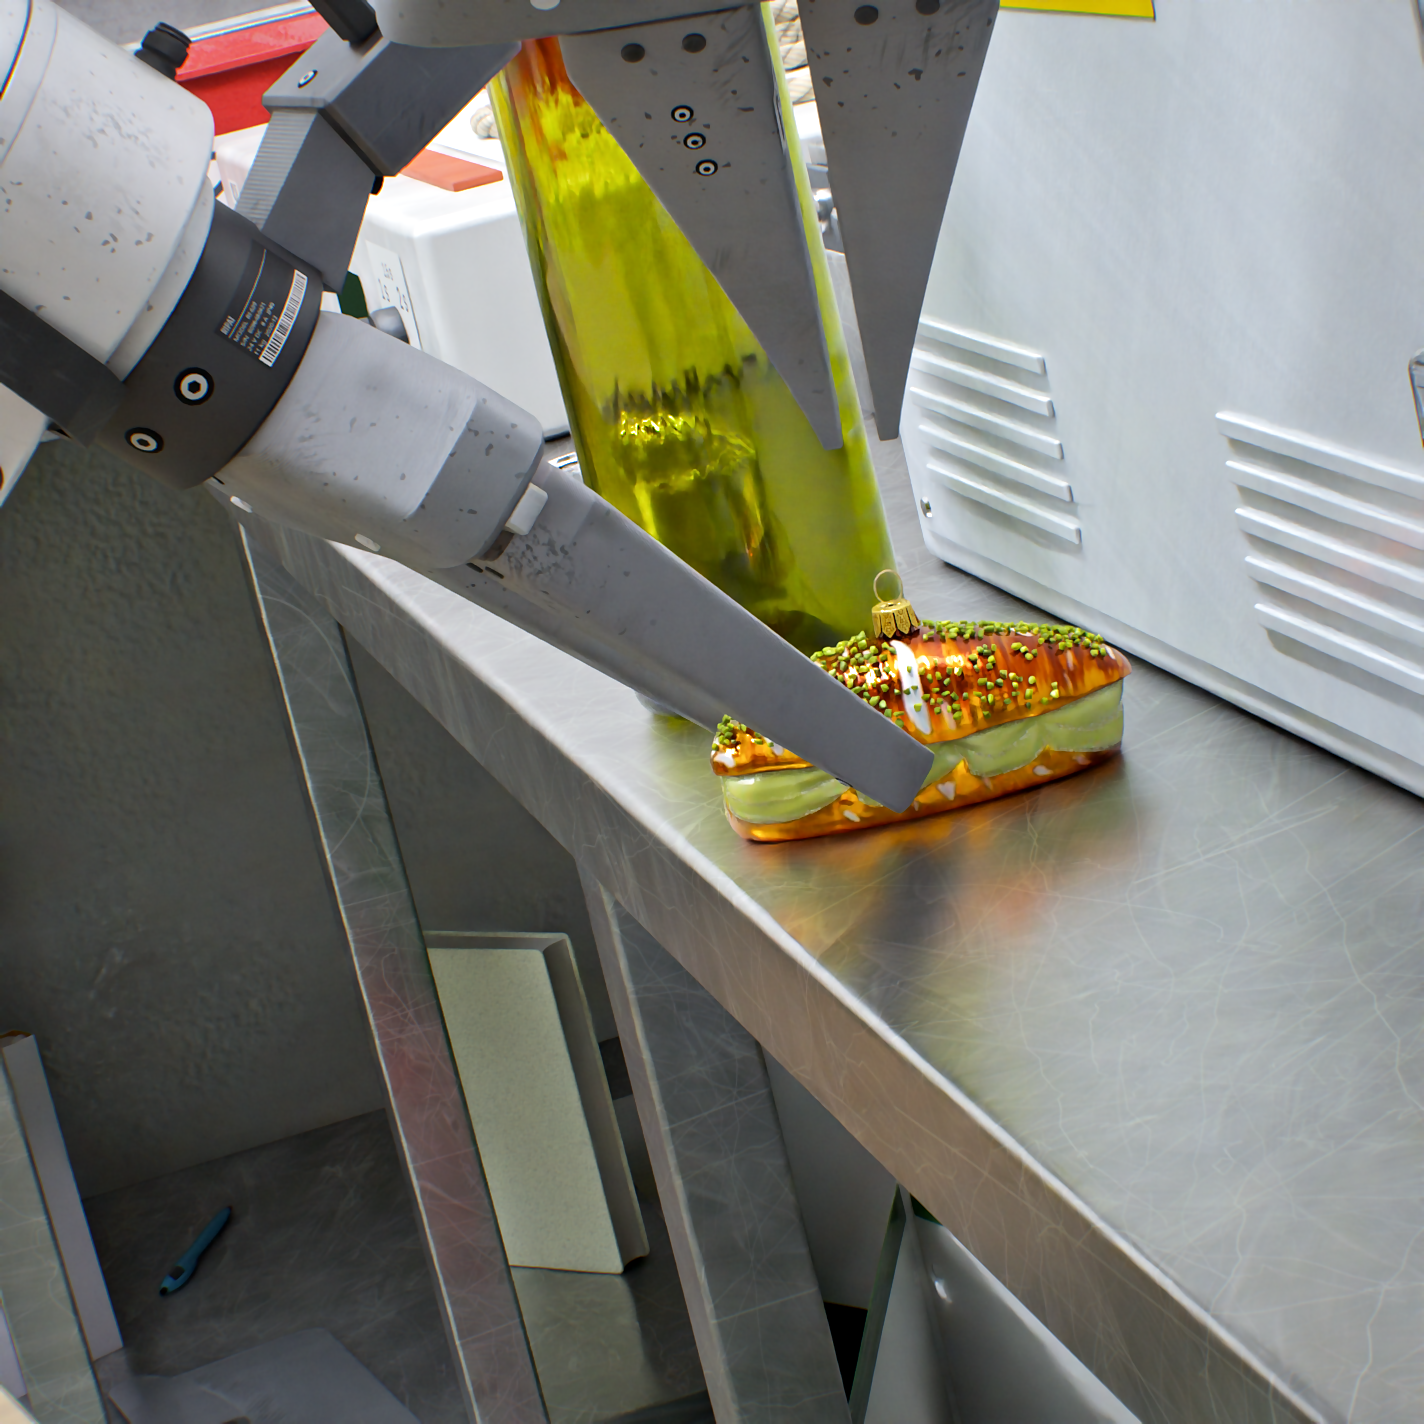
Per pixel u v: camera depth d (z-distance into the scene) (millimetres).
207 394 844
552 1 744
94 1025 2851
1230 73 841
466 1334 2145
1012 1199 738
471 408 824
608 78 771
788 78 1583
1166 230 906
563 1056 2450
